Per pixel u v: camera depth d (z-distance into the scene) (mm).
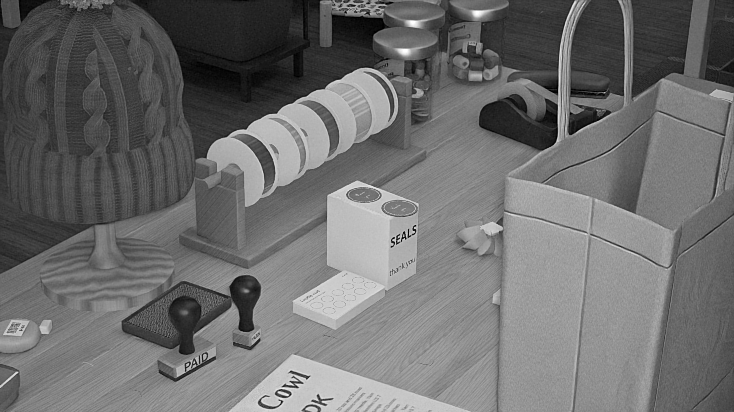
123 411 1261
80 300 1412
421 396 1288
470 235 1553
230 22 4225
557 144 1129
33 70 1300
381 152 1744
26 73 1308
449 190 1682
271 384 1300
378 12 4759
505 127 1820
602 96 1865
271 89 4419
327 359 1344
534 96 1798
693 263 1070
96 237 1447
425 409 1269
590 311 1098
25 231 3530
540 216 1085
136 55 1315
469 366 1338
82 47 1298
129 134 1324
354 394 1288
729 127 1035
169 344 1351
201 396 1285
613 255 1060
